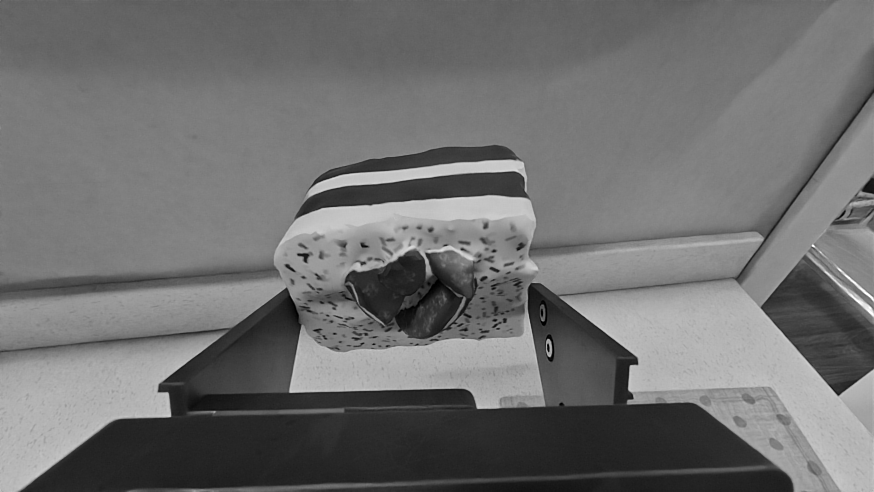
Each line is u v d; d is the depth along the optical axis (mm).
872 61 347
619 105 333
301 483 54
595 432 65
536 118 328
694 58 317
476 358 397
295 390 363
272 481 54
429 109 308
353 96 292
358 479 54
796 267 1901
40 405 340
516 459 59
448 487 54
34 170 286
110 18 238
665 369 401
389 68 283
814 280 1847
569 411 72
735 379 398
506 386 378
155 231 335
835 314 1711
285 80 277
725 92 342
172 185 312
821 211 443
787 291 1788
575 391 113
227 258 365
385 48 275
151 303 363
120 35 244
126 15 238
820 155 408
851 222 2177
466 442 63
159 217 327
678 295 471
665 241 441
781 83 346
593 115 335
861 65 347
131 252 344
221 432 65
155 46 251
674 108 344
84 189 302
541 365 144
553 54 297
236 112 285
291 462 58
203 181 314
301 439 63
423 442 63
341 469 56
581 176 374
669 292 473
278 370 128
